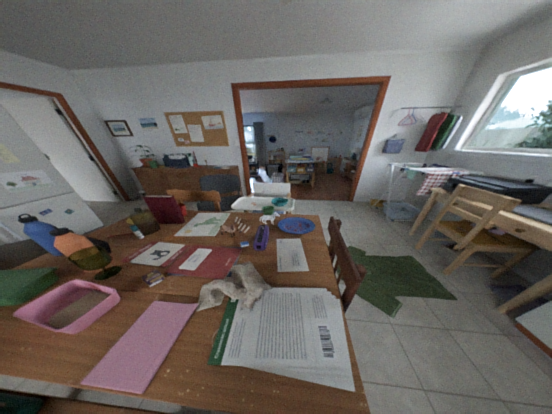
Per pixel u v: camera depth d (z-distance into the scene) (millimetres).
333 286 535
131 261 652
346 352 368
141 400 714
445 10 1243
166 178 2633
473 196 1153
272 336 397
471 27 1437
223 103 2278
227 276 576
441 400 705
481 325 986
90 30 1427
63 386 757
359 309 1086
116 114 2512
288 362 350
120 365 343
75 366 350
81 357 365
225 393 311
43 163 1602
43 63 1999
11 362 358
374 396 718
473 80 1807
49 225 647
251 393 311
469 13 1276
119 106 2440
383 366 813
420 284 1261
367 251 1647
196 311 460
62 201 1749
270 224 933
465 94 1887
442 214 1366
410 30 1469
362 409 291
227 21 1336
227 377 332
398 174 2609
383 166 2560
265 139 6306
